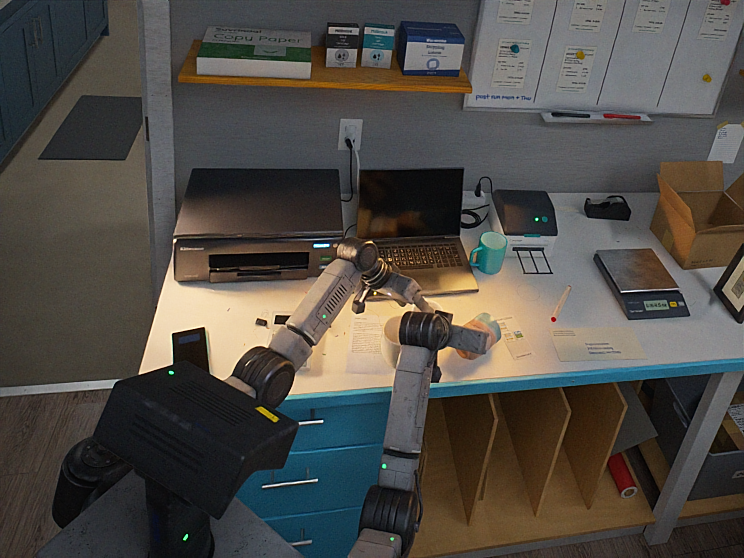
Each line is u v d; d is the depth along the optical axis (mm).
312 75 1669
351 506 1666
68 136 3654
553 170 2237
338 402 1411
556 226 1898
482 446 1830
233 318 1550
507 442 2201
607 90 2124
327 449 1546
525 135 2148
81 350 2414
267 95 1887
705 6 2066
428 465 2085
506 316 1688
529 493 2035
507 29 1948
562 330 1672
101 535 811
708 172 2156
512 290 1783
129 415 722
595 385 2015
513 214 1889
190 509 755
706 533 2134
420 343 1215
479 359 1548
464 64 1984
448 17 1905
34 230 2948
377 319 1614
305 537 1669
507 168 2190
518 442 2147
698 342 1707
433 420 2236
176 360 1410
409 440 1130
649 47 2087
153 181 1909
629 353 1634
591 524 1990
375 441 1568
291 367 1239
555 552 2009
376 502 1071
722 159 2386
